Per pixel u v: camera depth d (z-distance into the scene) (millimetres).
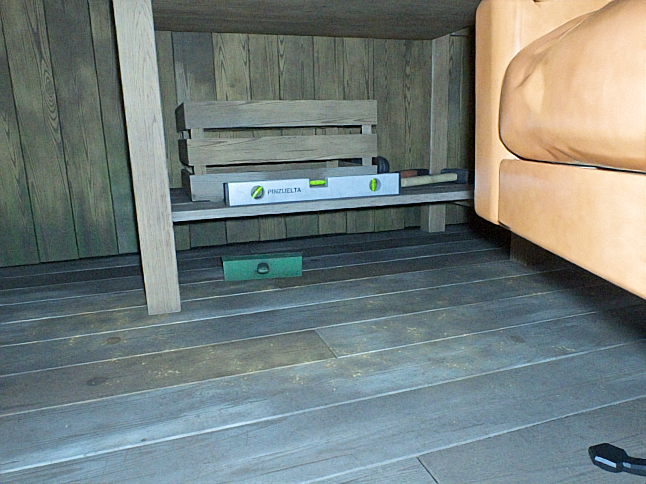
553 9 478
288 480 535
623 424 617
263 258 1277
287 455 577
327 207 1152
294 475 543
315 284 1242
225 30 1455
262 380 757
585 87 312
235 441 607
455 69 1847
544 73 378
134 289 1240
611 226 316
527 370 765
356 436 610
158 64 1520
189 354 856
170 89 1546
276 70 1638
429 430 618
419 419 642
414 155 1866
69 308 1110
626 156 296
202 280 1303
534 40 444
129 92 953
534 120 395
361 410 667
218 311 1066
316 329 952
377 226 1877
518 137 440
